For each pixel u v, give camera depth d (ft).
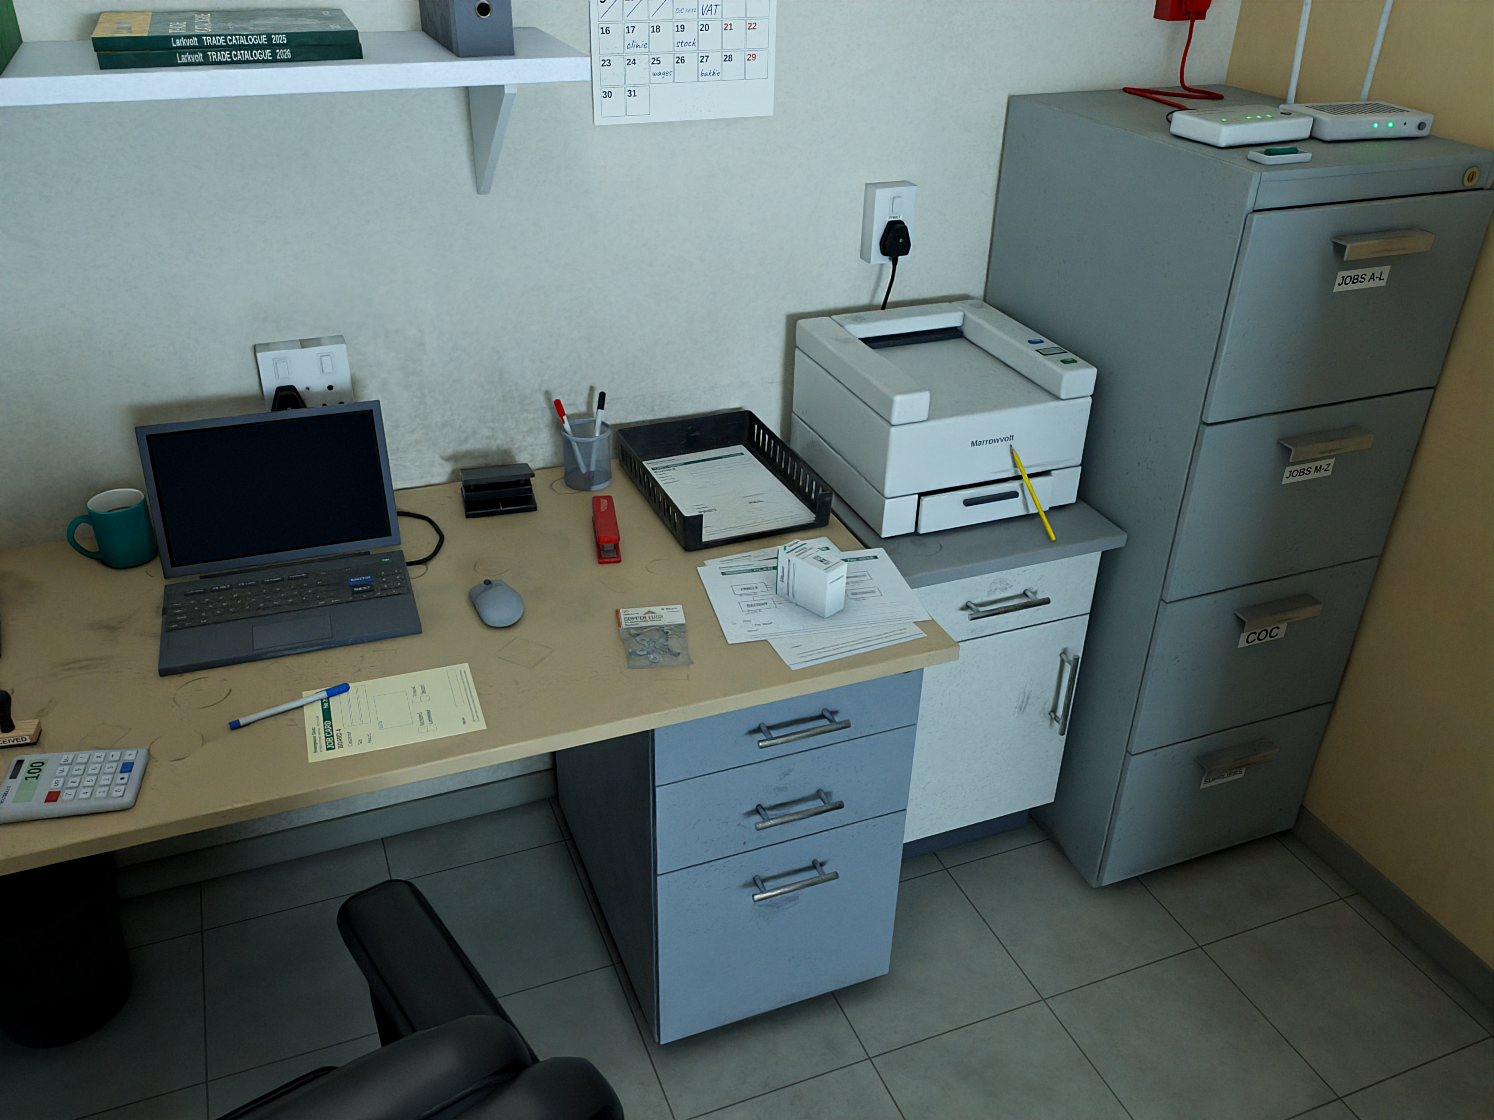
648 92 6.306
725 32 6.308
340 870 7.663
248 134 5.742
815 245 7.095
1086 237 6.640
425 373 6.600
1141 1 7.127
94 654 5.414
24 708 5.075
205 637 5.471
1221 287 5.779
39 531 6.246
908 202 7.030
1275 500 6.478
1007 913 7.466
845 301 7.344
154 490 5.784
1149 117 6.558
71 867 6.776
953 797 7.366
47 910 6.858
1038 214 7.003
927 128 7.007
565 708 5.148
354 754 4.865
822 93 6.678
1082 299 6.762
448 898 7.480
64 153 5.505
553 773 8.188
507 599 5.652
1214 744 7.306
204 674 5.303
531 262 6.527
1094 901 7.566
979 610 6.560
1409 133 6.165
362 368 6.461
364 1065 2.112
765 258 7.018
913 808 7.279
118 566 6.026
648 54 6.218
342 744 4.913
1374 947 7.293
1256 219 5.533
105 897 6.424
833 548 6.346
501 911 7.399
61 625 5.605
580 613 5.778
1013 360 6.872
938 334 7.265
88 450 6.147
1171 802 7.424
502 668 5.385
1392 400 6.446
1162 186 6.031
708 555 6.268
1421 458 6.749
